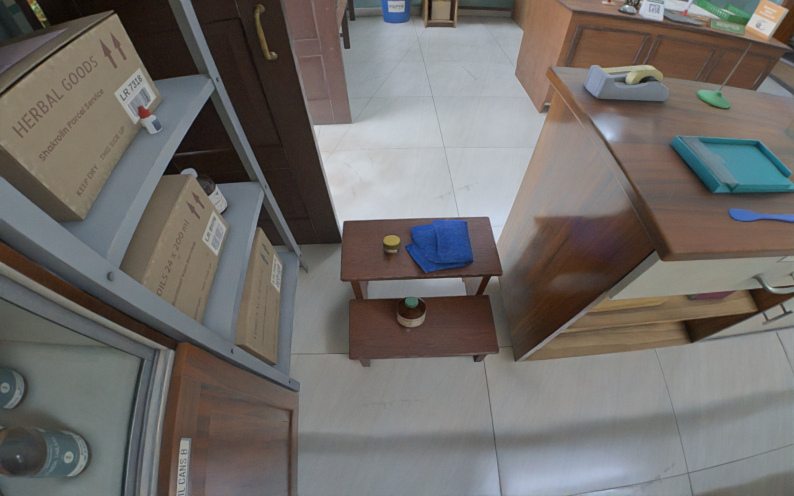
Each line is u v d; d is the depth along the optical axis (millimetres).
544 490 974
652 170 501
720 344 1238
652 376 1180
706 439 1030
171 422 447
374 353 1069
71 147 394
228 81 793
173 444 430
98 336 385
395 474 1018
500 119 2045
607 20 1483
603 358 1229
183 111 567
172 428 442
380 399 1163
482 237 1081
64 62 355
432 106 2120
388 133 1958
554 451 1048
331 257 1487
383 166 1797
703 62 1653
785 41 2849
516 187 1714
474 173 1767
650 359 1219
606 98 615
